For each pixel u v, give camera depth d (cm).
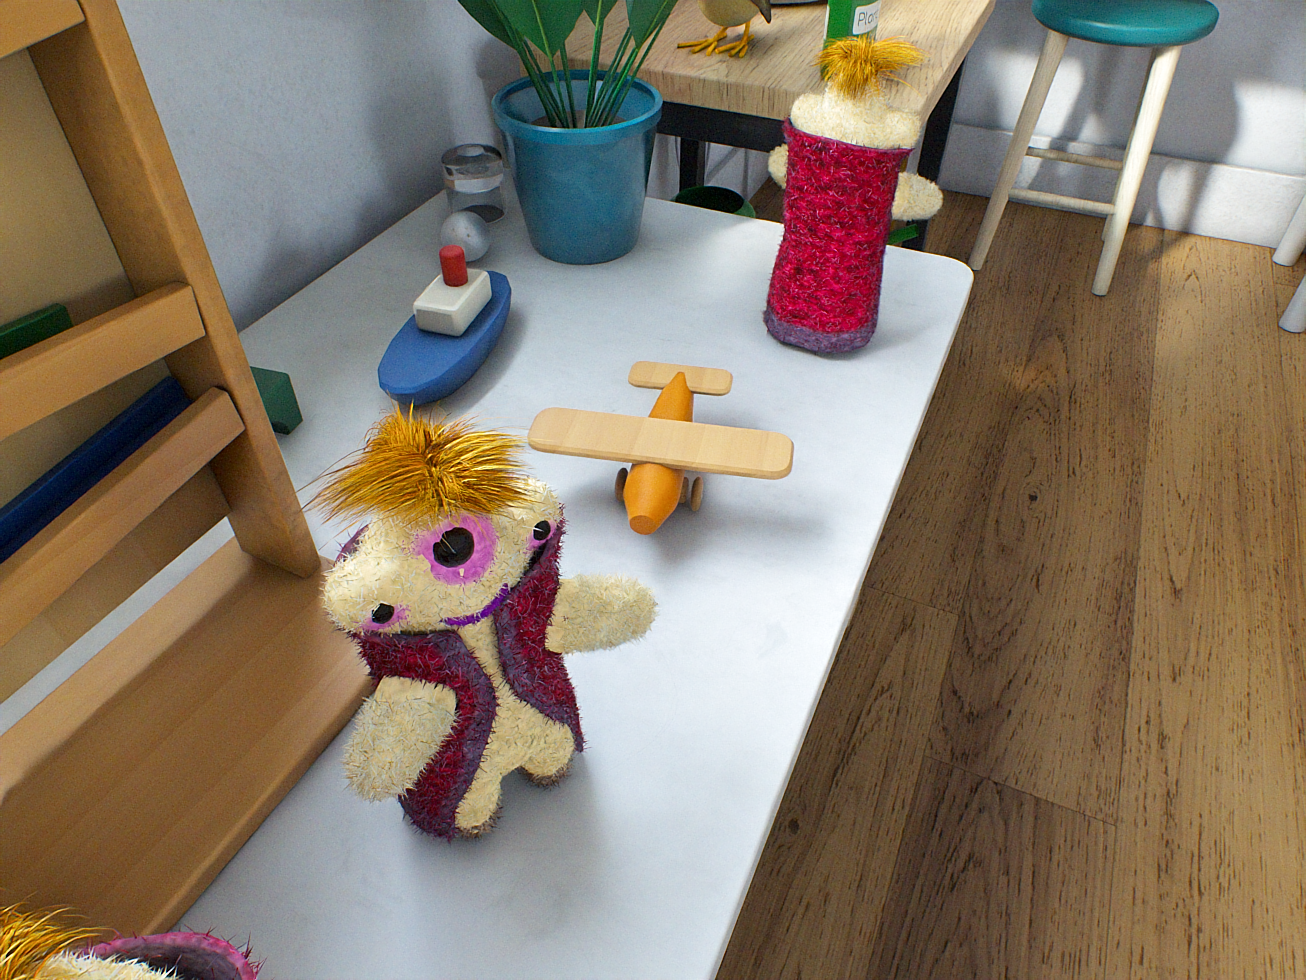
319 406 64.9
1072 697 100.1
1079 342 151.4
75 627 43.0
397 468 28.1
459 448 29.2
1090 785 92.3
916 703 99.5
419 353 64.0
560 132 69.7
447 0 87.1
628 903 39.2
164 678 46.1
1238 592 111.2
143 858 39.2
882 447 61.6
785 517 56.6
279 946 37.9
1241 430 134.3
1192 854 87.0
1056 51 143.2
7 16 28.8
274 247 75.9
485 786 38.4
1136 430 134.3
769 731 45.4
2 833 40.0
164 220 36.2
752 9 86.4
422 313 64.7
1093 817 89.8
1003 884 84.9
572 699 39.7
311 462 60.5
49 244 36.3
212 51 65.2
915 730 97.0
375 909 39.0
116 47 32.2
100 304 39.1
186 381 43.3
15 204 34.7
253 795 41.4
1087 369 145.7
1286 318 152.9
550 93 75.2
